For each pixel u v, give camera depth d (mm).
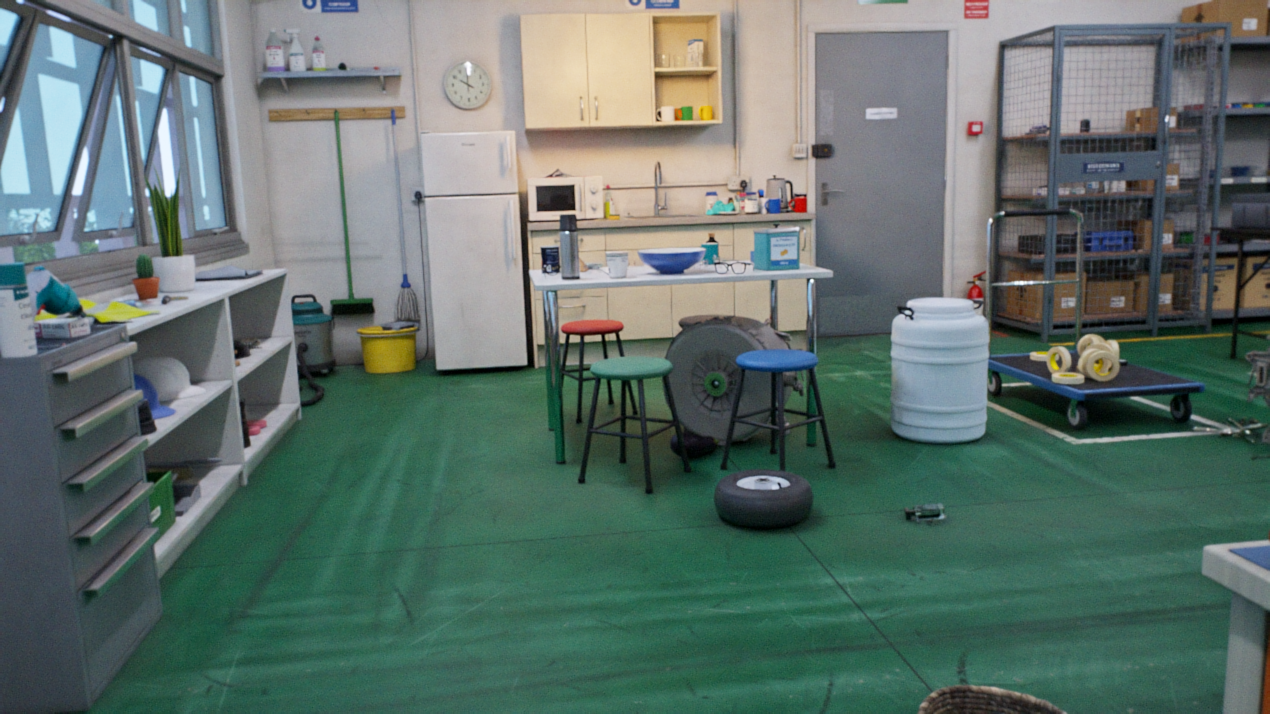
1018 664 2240
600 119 6156
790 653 2329
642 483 3694
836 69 6634
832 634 2419
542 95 6083
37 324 2387
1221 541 2931
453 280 5865
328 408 5179
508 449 4241
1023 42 6744
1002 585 2672
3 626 2121
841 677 2209
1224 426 4217
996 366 4811
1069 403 4730
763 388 4049
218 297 3617
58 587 2123
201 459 3636
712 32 6305
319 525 3346
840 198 6787
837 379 5479
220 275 4220
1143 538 2976
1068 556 2857
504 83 6352
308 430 4708
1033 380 4481
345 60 6196
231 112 5550
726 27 6486
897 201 6846
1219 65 7003
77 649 2151
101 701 2214
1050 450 3946
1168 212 7137
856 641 2378
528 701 2152
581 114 6097
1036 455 3883
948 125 6792
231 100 5539
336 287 6420
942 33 6692
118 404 2353
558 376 3926
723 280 3901
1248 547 750
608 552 3010
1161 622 2423
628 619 2541
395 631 2518
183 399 3423
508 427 4633
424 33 6234
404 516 3410
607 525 3250
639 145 6536
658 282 3866
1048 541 2978
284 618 2618
